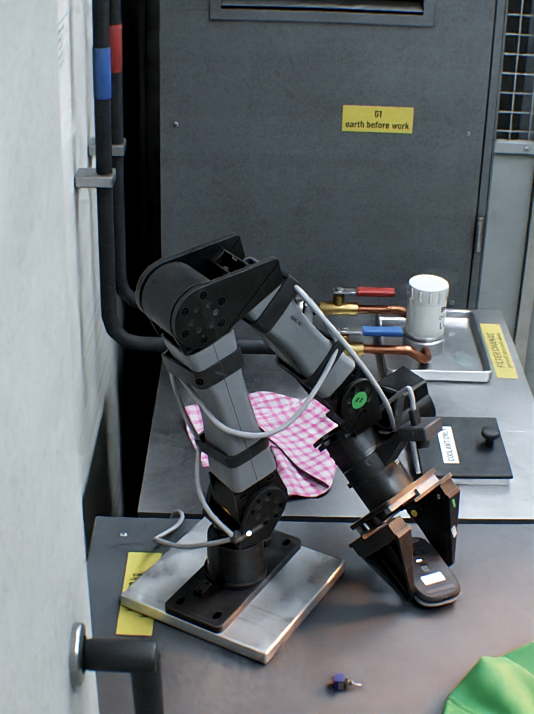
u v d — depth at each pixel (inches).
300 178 89.06
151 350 78.91
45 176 21.51
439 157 88.26
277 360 51.88
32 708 20.94
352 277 92.91
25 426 20.28
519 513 66.11
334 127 87.17
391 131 87.30
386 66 84.97
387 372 78.57
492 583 55.74
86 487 81.80
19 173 19.13
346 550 57.78
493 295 125.83
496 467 68.77
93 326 83.80
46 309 22.09
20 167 19.19
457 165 88.56
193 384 47.37
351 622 53.15
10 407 18.98
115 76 76.05
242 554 52.44
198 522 58.30
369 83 85.58
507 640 52.20
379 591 55.11
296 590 53.92
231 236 48.04
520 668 48.89
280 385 77.89
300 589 53.99
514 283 125.17
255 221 90.69
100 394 88.45
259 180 89.13
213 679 49.69
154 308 45.74
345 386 51.89
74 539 26.09
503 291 125.61
